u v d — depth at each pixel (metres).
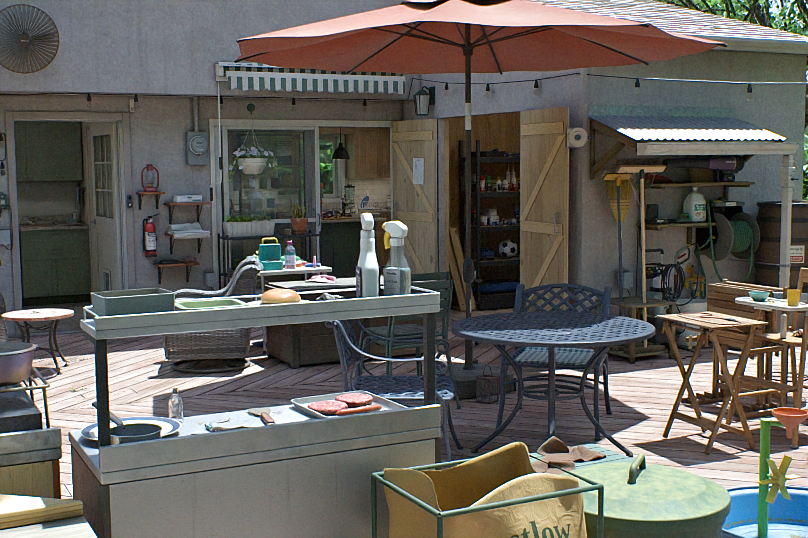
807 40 9.581
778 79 9.576
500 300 11.519
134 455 2.495
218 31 10.095
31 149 12.183
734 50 9.047
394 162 11.466
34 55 9.130
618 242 8.562
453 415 6.703
